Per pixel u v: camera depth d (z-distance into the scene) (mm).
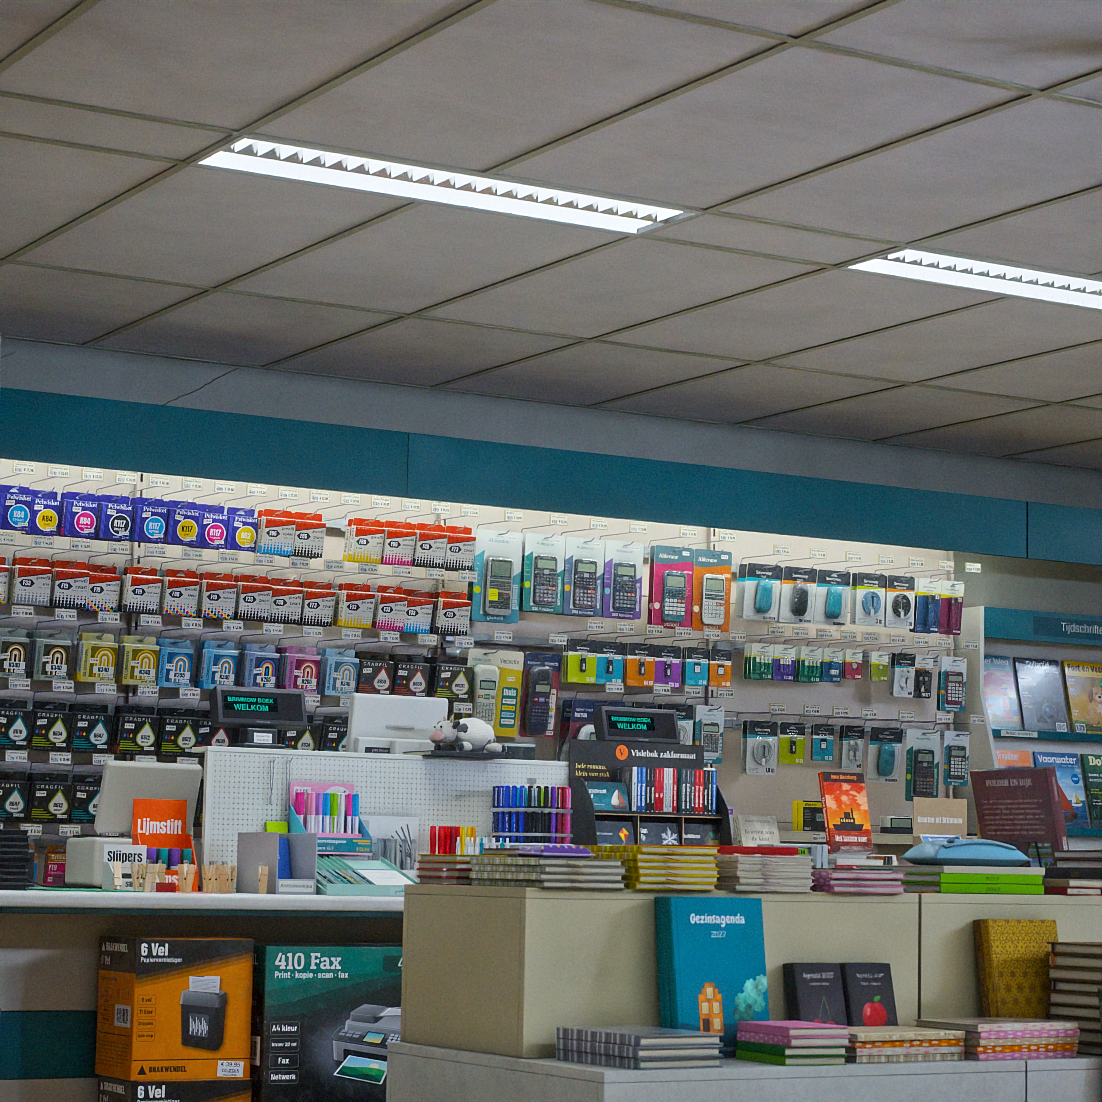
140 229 6722
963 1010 4408
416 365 8473
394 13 4983
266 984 6070
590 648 8747
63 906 5819
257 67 5337
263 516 8195
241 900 6028
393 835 6621
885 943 4339
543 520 8952
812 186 6178
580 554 8768
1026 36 5043
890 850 9560
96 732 7874
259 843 6212
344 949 6178
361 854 6460
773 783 9329
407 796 6668
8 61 5309
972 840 4503
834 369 8404
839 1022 4218
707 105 5542
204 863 6375
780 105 5532
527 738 8844
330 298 7498
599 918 4070
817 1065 3949
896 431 9548
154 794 6581
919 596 9479
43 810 7735
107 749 7899
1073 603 10195
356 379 8705
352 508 8593
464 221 6577
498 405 8985
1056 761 9899
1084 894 4562
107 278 7293
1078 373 8388
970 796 9716
